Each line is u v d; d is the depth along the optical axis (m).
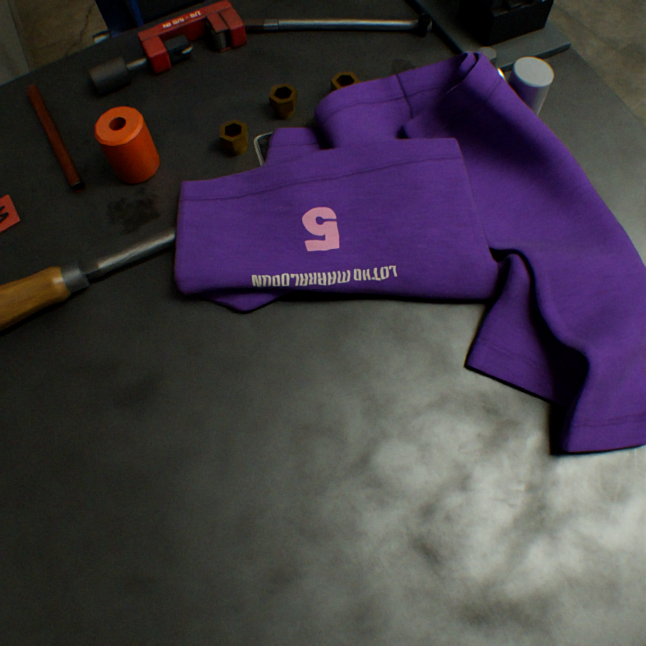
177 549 0.312
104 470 0.329
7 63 1.248
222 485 0.325
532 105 0.358
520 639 0.288
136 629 0.296
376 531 0.313
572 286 0.334
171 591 0.303
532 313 0.345
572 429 0.309
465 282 0.346
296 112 0.421
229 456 0.331
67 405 0.344
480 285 0.348
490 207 0.375
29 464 0.331
